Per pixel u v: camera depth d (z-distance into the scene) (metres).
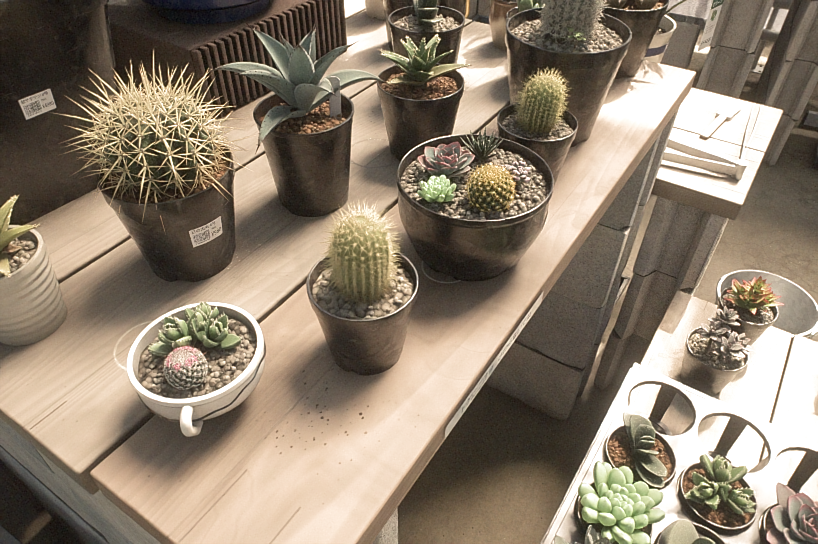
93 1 0.603
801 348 1.033
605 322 1.286
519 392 1.428
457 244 0.545
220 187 0.545
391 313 0.458
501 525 1.228
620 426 0.823
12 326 0.521
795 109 2.059
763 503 0.754
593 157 0.772
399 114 0.707
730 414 0.853
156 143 0.501
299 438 0.471
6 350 0.536
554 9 0.707
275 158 0.631
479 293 0.590
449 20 0.846
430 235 0.552
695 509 0.746
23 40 0.569
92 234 0.656
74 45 0.611
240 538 0.414
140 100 0.523
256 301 0.581
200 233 0.558
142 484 0.443
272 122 0.595
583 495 0.727
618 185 0.749
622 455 0.798
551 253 0.634
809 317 1.419
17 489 1.205
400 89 0.727
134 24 0.837
